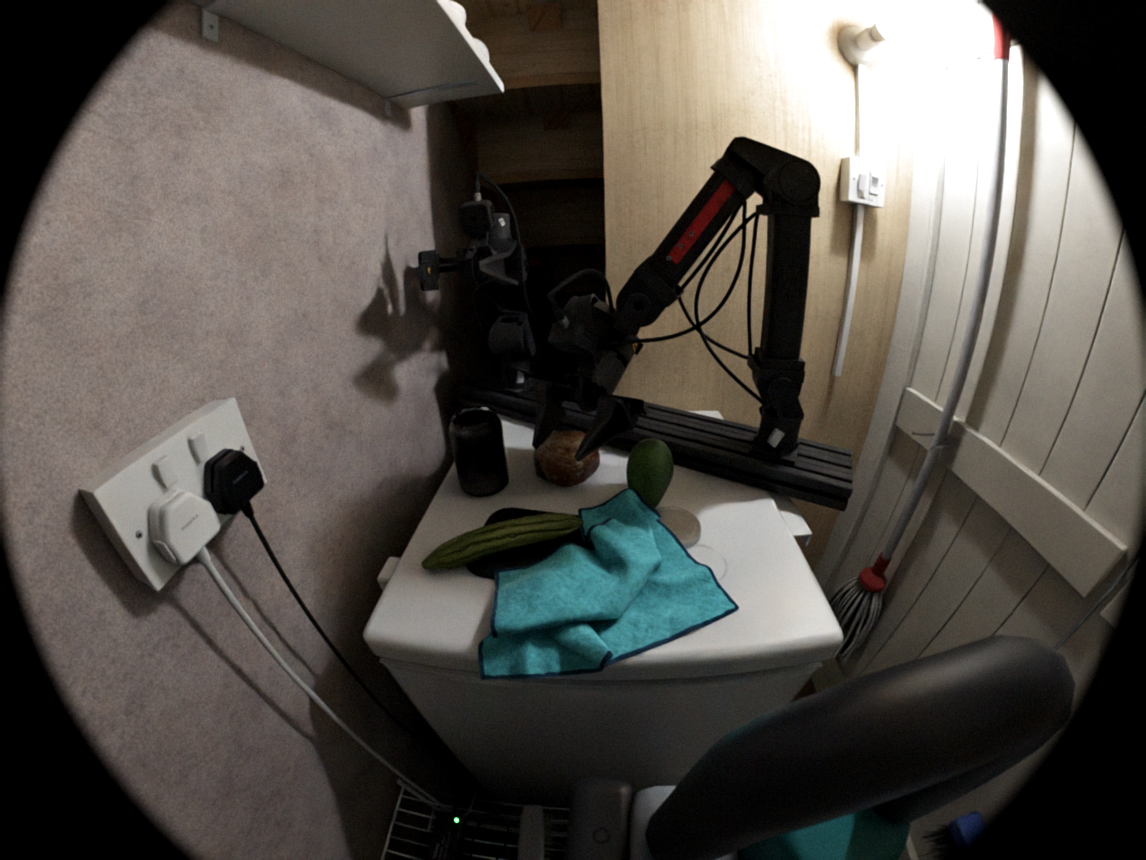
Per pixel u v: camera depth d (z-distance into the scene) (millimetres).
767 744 65
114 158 137
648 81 527
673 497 530
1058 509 298
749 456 548
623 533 417
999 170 325
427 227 723
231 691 240
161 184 182
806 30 442
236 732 229
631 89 536
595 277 1450
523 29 598
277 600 332
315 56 300
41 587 105
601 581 369
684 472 584
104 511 143
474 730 420
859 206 570
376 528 559
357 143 445
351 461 502
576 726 389
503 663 320
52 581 112
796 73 487
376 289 556
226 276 272
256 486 267
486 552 416
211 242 247
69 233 120
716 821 63
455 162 836
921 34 377
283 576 300
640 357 756
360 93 421
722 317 710
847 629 736
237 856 168
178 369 230
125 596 164
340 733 382
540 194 1137
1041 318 333
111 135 128
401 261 629
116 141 134
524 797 617
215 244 252
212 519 217
